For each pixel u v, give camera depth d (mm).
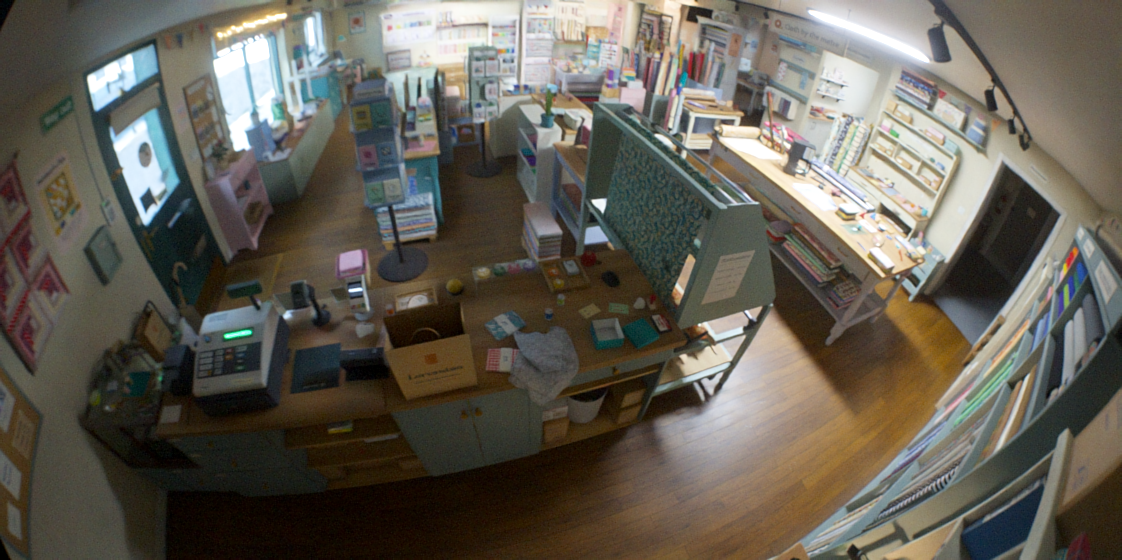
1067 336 499
